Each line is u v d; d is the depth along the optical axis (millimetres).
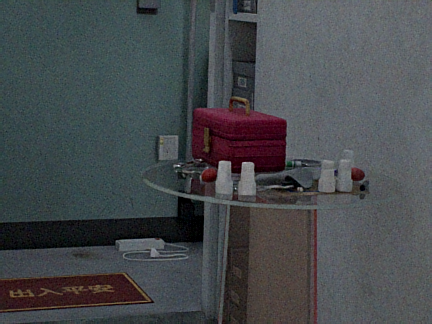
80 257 4282
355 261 2589
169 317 3560
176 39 4506
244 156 2298
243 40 3462
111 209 4491
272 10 3074
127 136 4478
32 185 4356
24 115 4310
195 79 4558
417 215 2307
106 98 4426
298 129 2906
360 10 2552
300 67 2890
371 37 2500
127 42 4430
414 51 2313
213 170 2167
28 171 4343
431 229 2252
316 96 2794
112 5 4389
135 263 4234
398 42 2379
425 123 2272
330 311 2725
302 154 2882
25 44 4278
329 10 2715
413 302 2326
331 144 2710
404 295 2363
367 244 2529
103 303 3666
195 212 4631
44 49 4308
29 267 4100
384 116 2444
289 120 2964
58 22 4316
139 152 4506
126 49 4432
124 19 4414
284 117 2998
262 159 2321
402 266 2371
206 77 4576
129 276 4025
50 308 3581
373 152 2496
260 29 3164
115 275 4030
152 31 4464
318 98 2782
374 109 2489
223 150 2314
